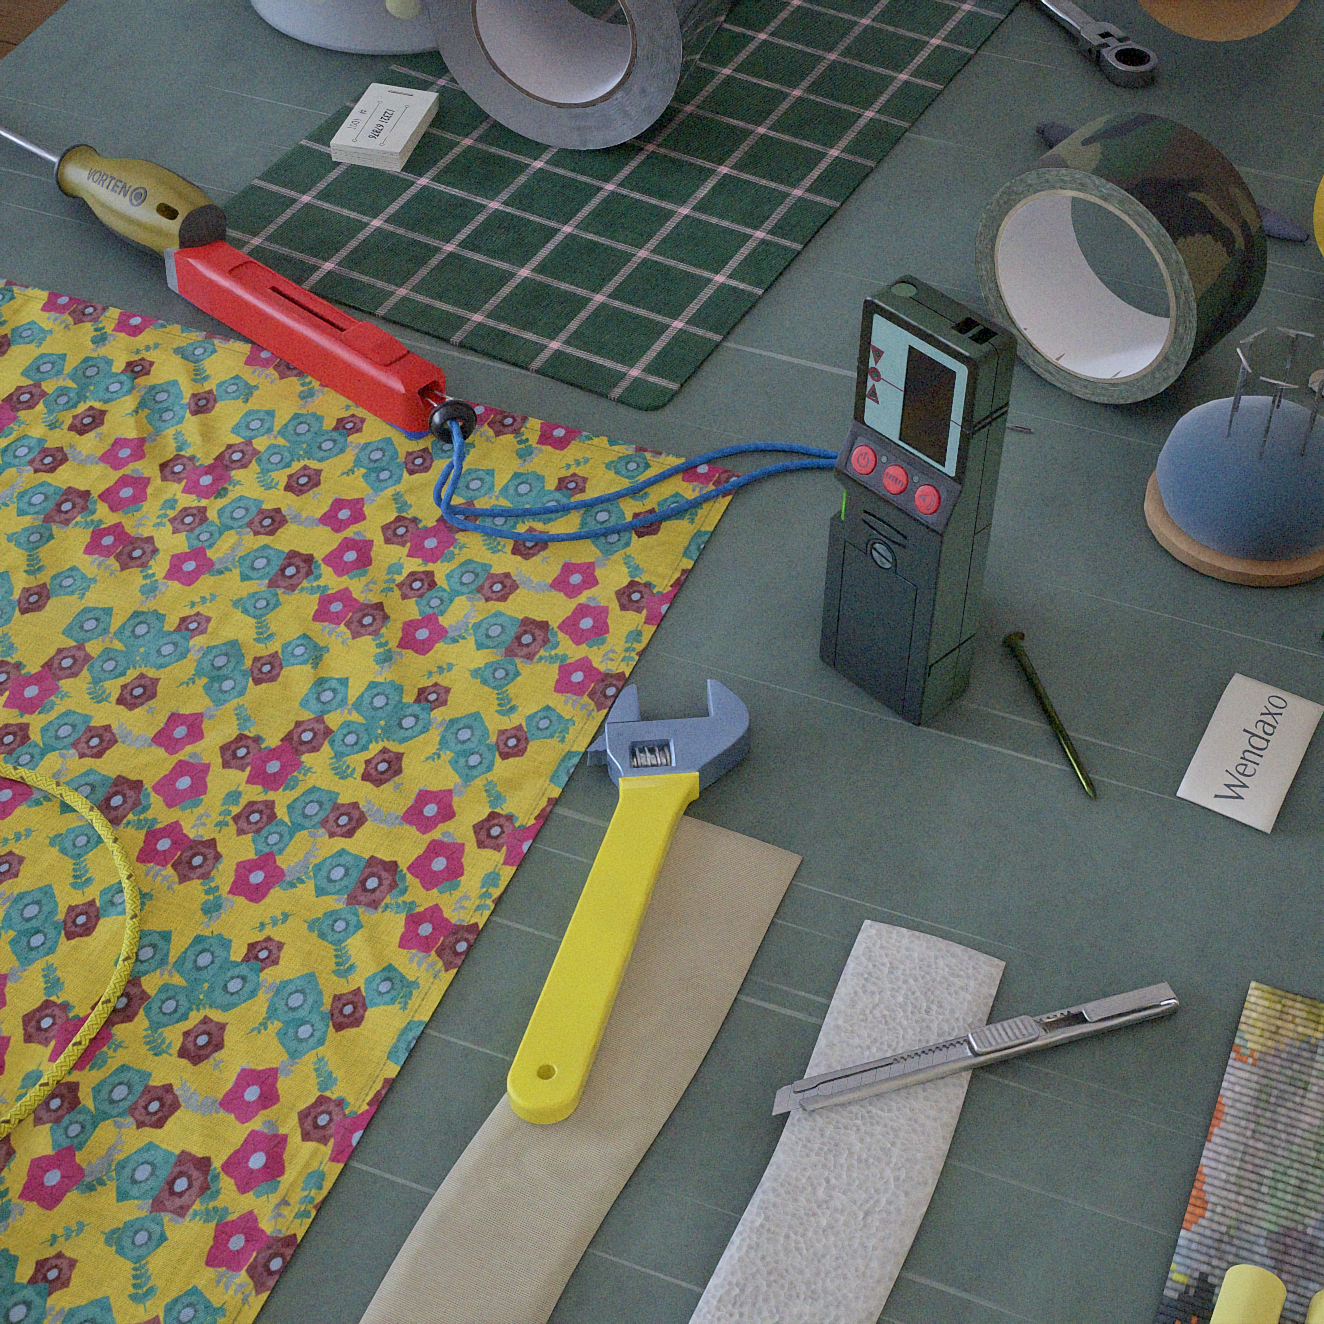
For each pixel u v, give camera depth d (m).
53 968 0.816
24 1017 0.801
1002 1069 0.792
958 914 0.838
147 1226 0.745
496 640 0.930
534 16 1.186
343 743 0.891
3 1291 0.729
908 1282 0.735
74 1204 0.750
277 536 0.972
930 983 0.813
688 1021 0.801
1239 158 1.177
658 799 0.858
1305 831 0.867
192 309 1.082
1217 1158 0.765
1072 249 1.068
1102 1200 0.757
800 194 1.148
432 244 1.116
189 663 0.920
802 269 1.108
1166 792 0.880
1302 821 0.870
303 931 0.828
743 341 1.069
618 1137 0.769
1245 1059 0.792
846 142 1.180
